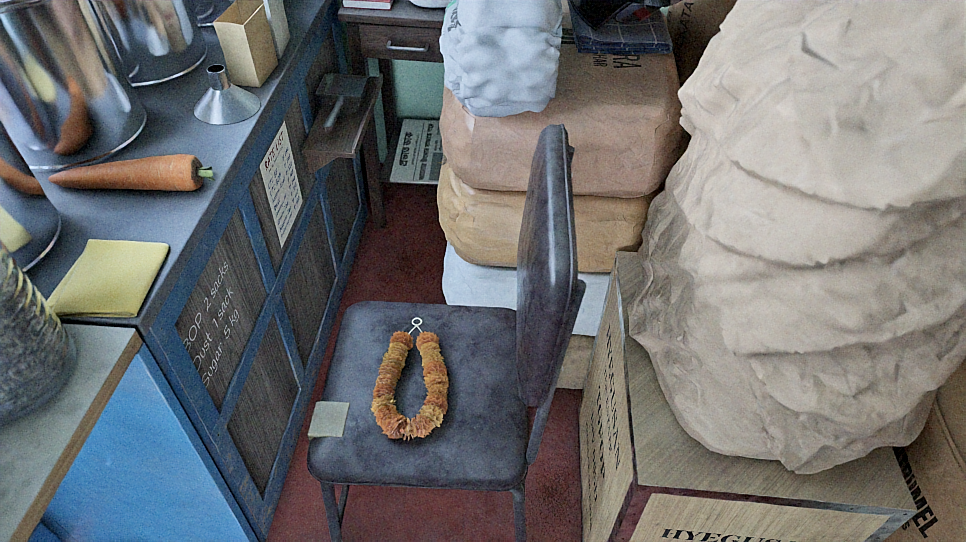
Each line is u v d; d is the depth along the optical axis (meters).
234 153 1.173
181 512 1.291
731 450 0.910
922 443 1.116
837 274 0.686
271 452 1.497
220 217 1.127
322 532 1.503
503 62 0.987
